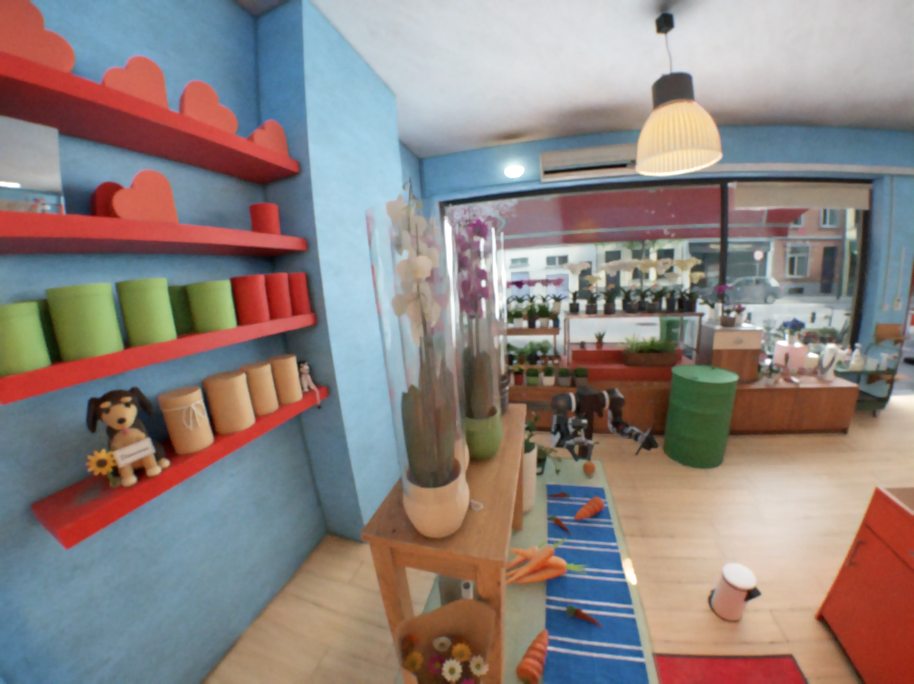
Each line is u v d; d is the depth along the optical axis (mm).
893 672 637
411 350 2973
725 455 2681
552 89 2584
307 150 1586
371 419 2241
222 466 1451
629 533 1995
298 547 1920
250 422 1330
